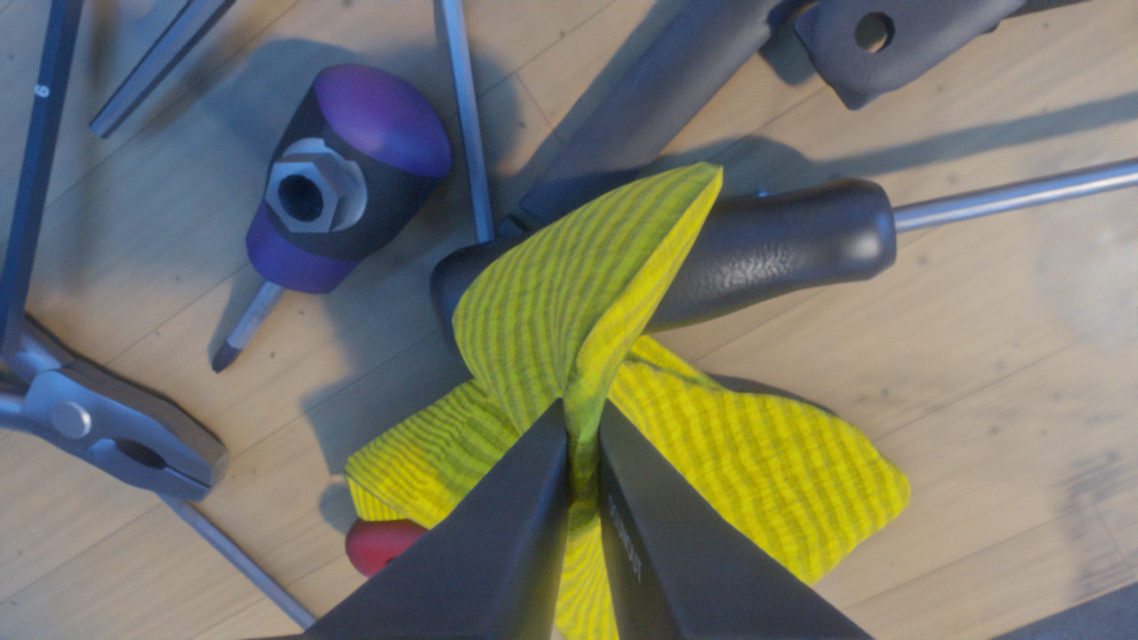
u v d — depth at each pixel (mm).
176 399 227
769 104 182
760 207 163
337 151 162
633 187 131
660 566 80
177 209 209
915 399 199
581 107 188
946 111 178
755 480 192
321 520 233
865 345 196
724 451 193
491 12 184
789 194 167
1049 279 186
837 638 69
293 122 172
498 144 193
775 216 161
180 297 217
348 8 188
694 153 188
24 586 256
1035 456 200
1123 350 189
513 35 185
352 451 225
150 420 214
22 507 246
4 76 204
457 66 183
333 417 222
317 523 234
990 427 199
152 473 219
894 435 203
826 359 199
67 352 227
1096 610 1125
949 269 188
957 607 215
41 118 192
